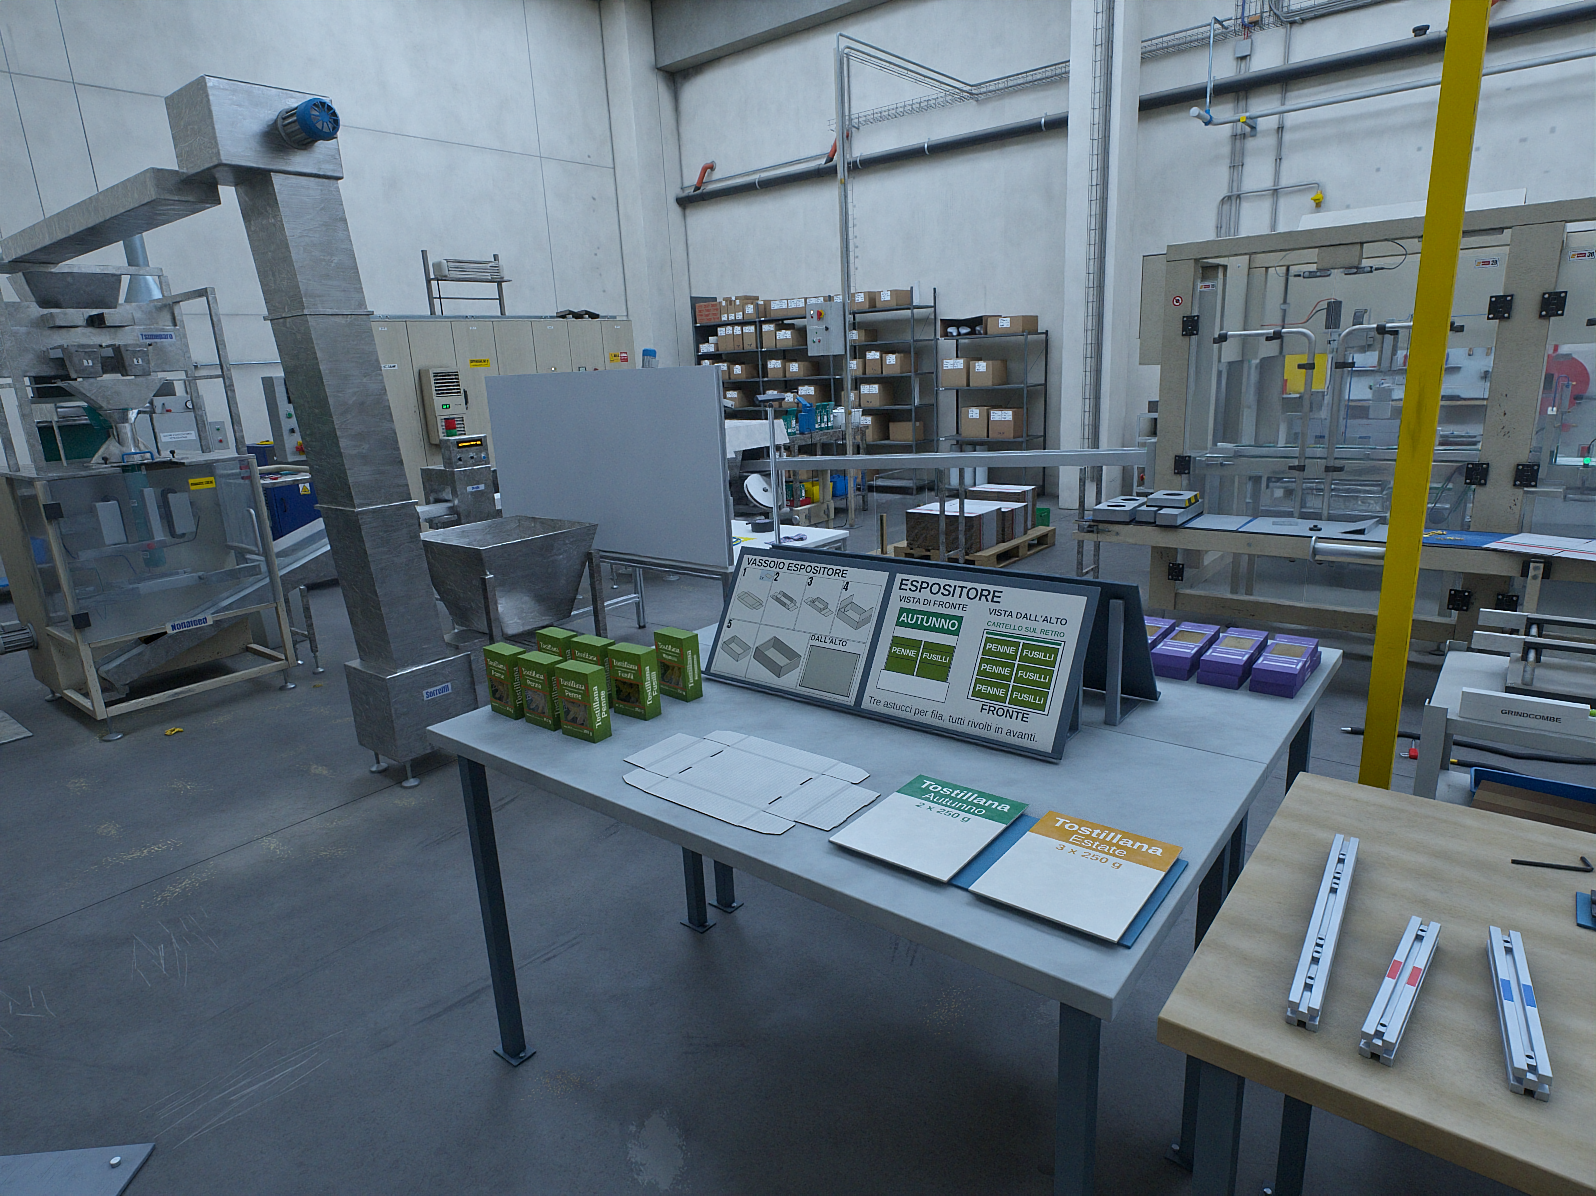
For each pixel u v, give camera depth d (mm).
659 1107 2022
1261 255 5391
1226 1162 1060
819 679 2009
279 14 8674
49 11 7393
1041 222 9368
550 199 11202
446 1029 2297
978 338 10088
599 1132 1964
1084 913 1193
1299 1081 942
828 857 1388
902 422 10448
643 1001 2362
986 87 9404
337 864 3109
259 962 2602
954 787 1555
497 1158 1912
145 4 7872
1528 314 3834
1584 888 1218
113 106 7787
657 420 3988
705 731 1886
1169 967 2388
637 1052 2187
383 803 3539
